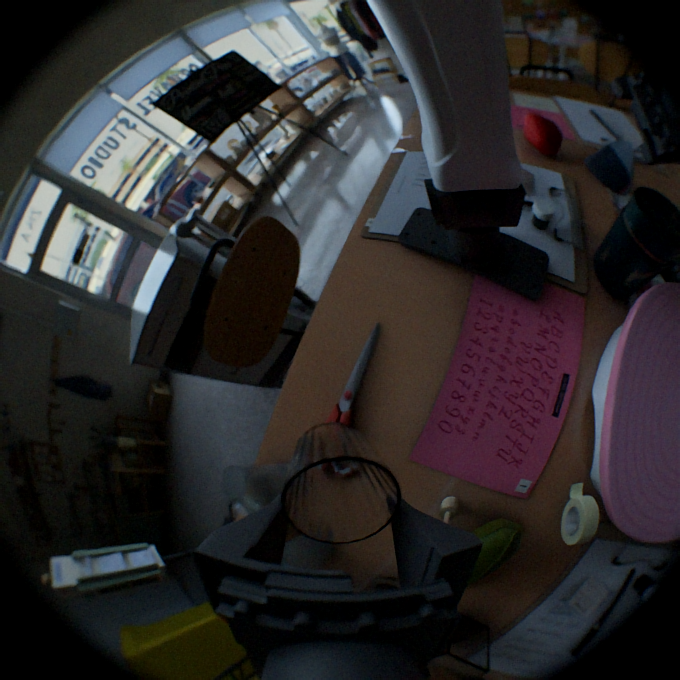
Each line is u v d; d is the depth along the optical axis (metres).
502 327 0.214
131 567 0.339
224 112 0.841
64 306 0.969
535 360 0.185
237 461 1.339
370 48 1.460
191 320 0.889
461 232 0.192
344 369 0.297
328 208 1.558
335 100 2.259
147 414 2.079
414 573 0.059
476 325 0.229
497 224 0.140
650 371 0.060
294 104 1.851
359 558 0.200
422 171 0.316
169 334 0.637
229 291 0.494
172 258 0.515
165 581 1.282
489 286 0.231
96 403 1.434
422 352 0.255
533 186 0.211
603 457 0.075
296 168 2.055
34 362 0.715
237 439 1.386
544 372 0.176
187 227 0.601
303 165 2.007
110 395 1.573
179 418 1.883
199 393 1.753
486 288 0.232
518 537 0.100
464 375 0.223
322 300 0.344
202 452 1.566
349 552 0.210
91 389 1.287
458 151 0.086
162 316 0.586
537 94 0.208
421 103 0.066
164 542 1.784
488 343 0.218
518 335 0.202
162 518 1.837
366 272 0.321
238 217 2.092
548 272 0.191
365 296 0.311
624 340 0.087
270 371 1.229
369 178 1.461
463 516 0.170
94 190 0.943
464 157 0.089
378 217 0.331
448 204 0.132
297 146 2.323
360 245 0.339
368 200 0.360
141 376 1.974
